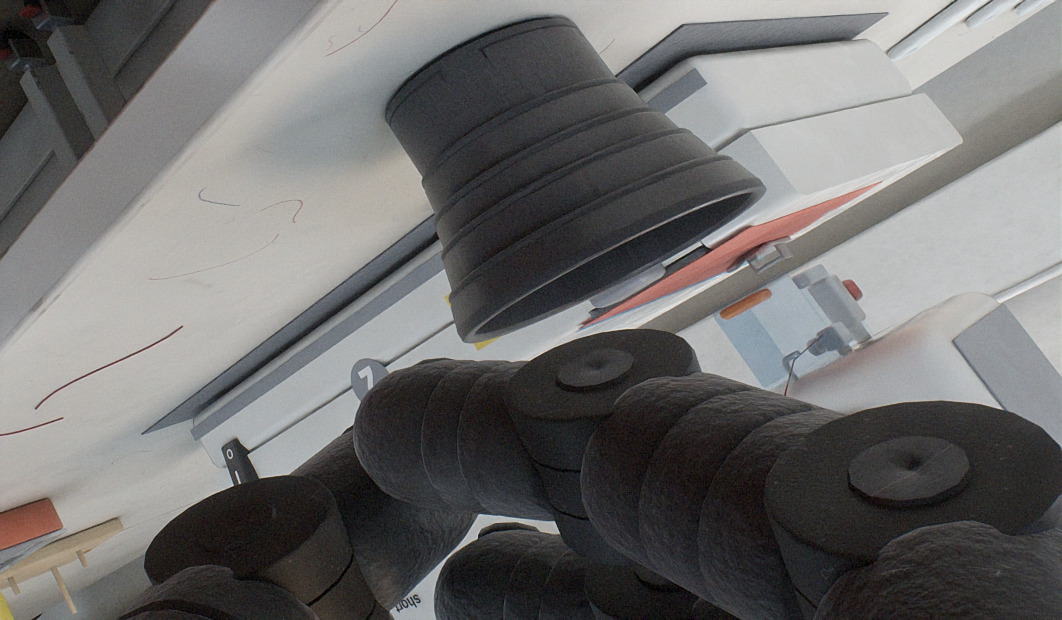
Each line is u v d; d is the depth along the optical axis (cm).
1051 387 45.0
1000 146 82.7
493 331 32.9
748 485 9.6
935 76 85.2
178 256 36.7
